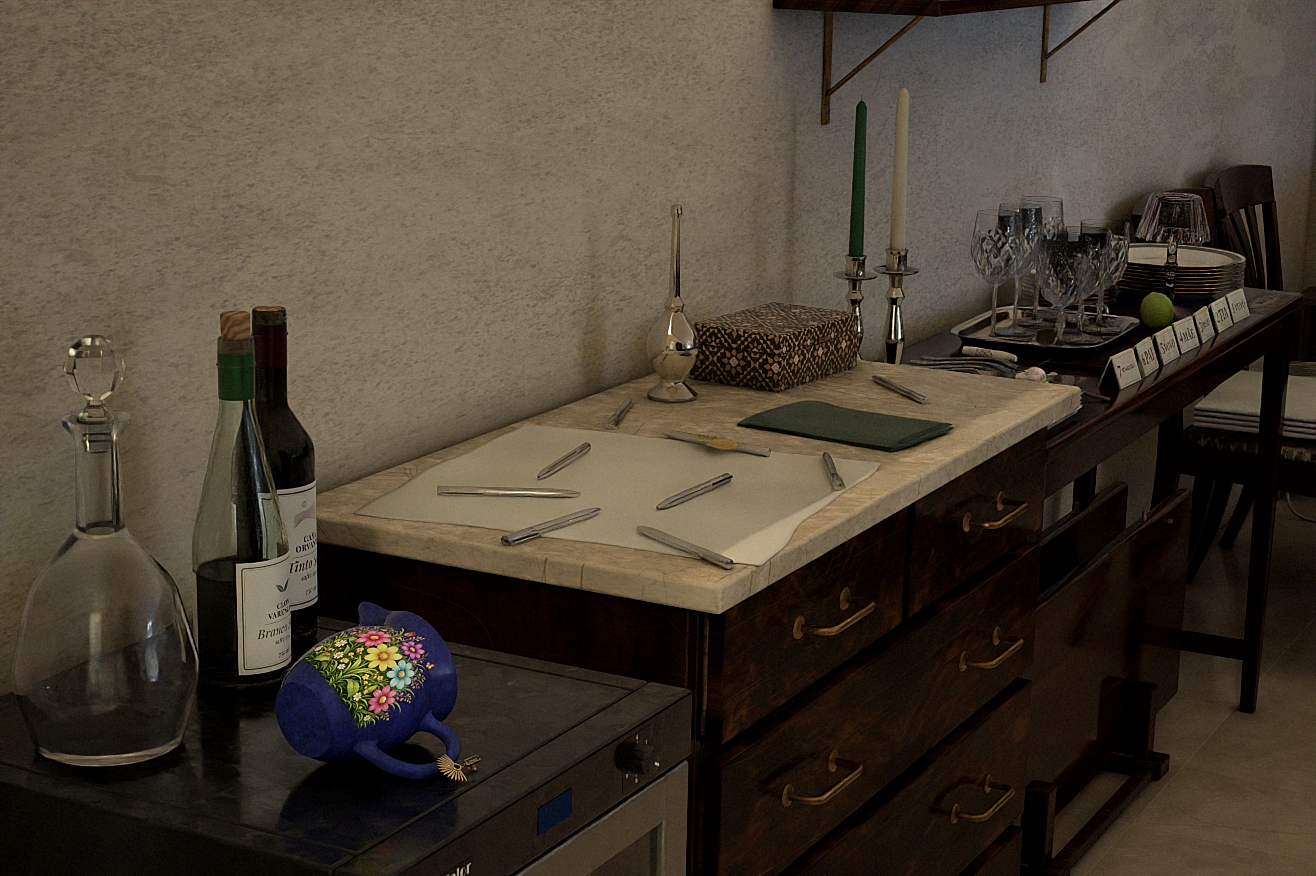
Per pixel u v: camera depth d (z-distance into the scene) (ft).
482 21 8.330
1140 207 15.073
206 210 7.112
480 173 8.448
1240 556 17.935
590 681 6.586
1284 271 19.701
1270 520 14.200
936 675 8.746
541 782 5.846
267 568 6.335
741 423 8.806
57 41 6.446
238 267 7.286
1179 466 15.331
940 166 12.414
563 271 9.061
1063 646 12.221
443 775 5.798
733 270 10.375
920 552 8.431
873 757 8.280
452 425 8.498
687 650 6.995
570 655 7.192
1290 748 13.929
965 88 12.594
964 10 10.281
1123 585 13.078
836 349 9.750
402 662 5.869
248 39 7.183
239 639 6.346
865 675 8.111
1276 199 19.132
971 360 11.774
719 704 7.113
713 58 9.945
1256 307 13.447
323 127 7.581
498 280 8.650
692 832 7.191
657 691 6.510
